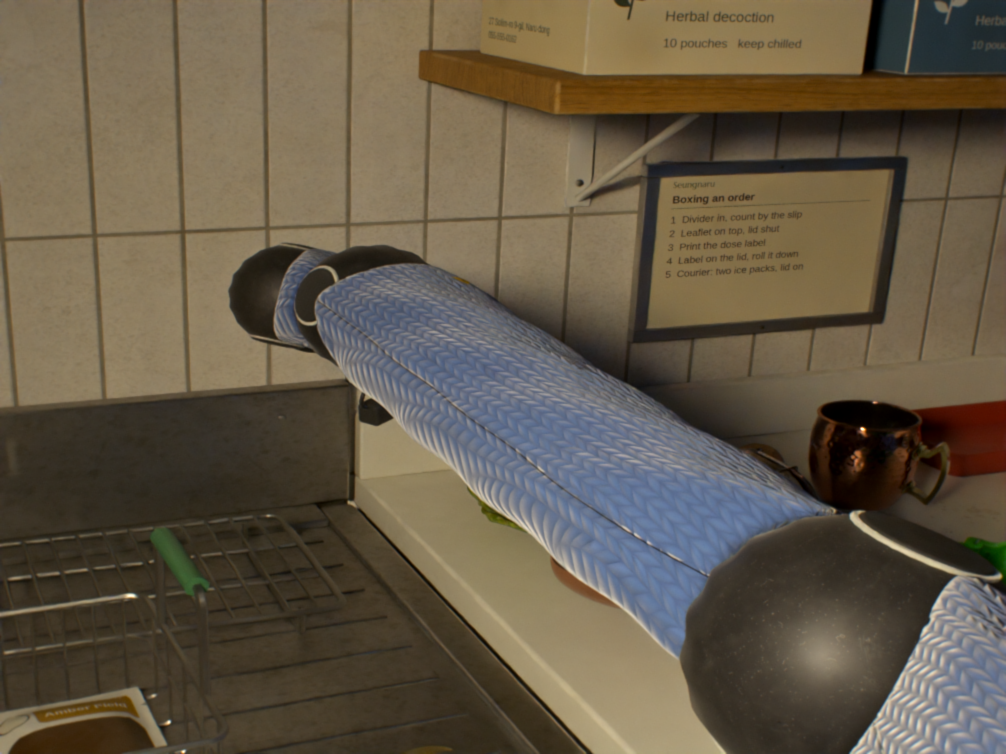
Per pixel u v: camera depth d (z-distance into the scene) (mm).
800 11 1075
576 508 606
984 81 1127
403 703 989
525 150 1285
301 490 1299
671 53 1049
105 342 1204
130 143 1152
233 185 1197
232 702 983
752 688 487
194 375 1245
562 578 1074
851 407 1324
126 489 1235
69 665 1024
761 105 1058
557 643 1028
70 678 1007
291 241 1233
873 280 1476
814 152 1403
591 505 600
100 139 1143
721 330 1420
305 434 1281
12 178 1128
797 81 1063
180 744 792
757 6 1061
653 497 581
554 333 1366
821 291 1457
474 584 1117
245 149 1189
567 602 1092
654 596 574
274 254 920
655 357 1420
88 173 1149
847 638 476
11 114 1110
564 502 612
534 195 1305
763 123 1369
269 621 1100
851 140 1414
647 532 578
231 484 1271
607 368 1403
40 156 1130
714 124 1350
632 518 584
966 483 1366
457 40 1224
